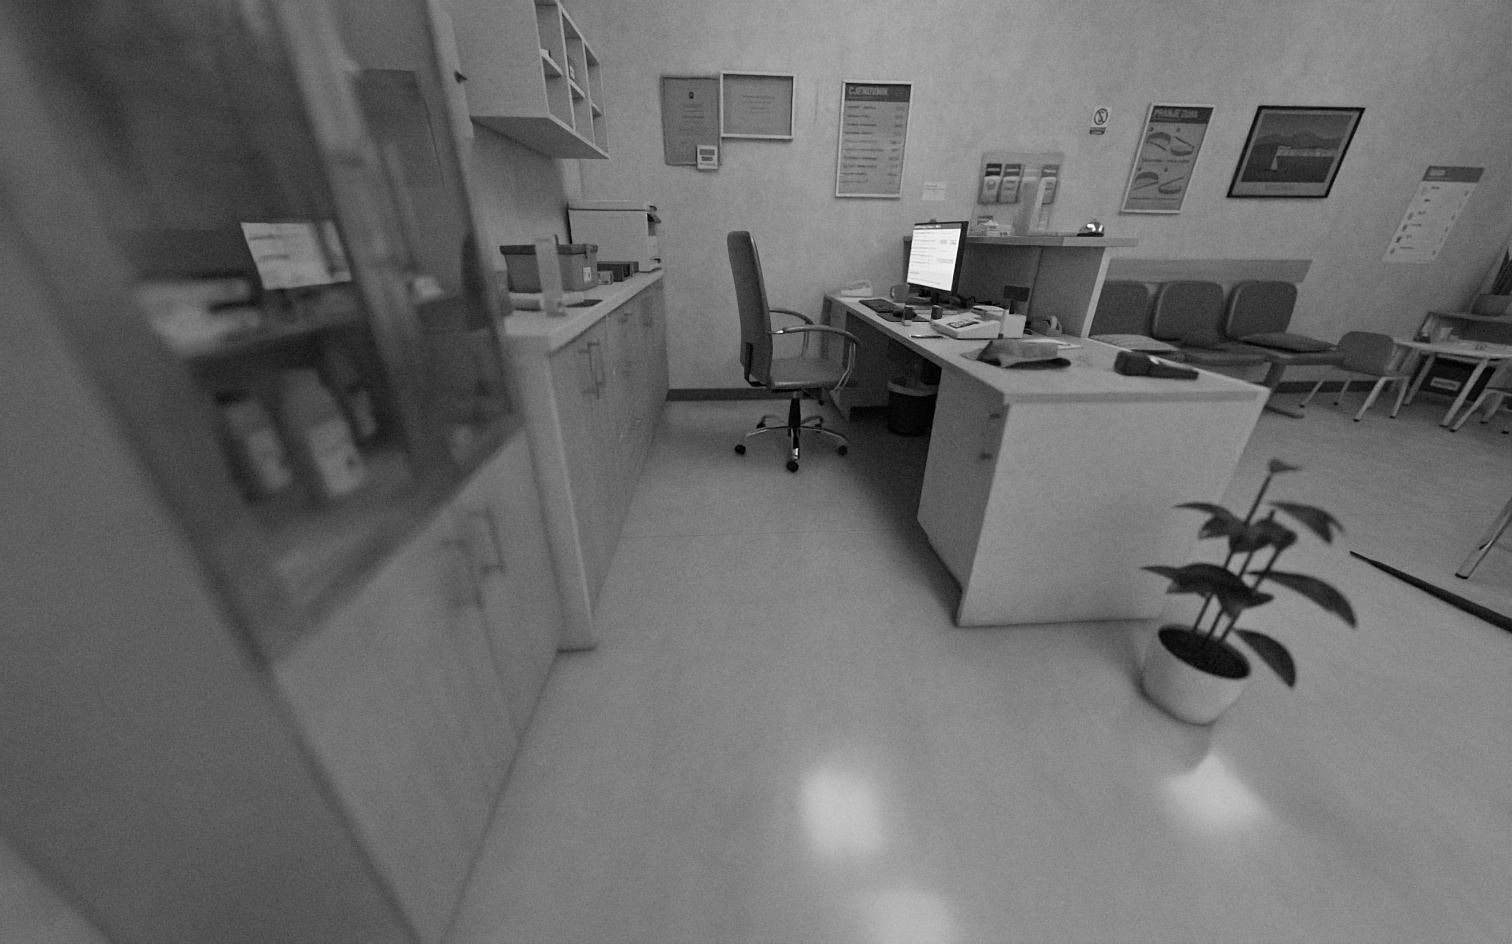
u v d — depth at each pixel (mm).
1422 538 1964
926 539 1931
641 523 2023
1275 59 2903
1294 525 2046
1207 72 2907
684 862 931
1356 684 1316
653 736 1164
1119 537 1395
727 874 914
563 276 1691
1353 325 3632
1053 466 1283
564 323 1168
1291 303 3408
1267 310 3421
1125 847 959
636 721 1200
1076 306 1866
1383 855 950
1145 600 1503
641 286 2238
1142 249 3304
